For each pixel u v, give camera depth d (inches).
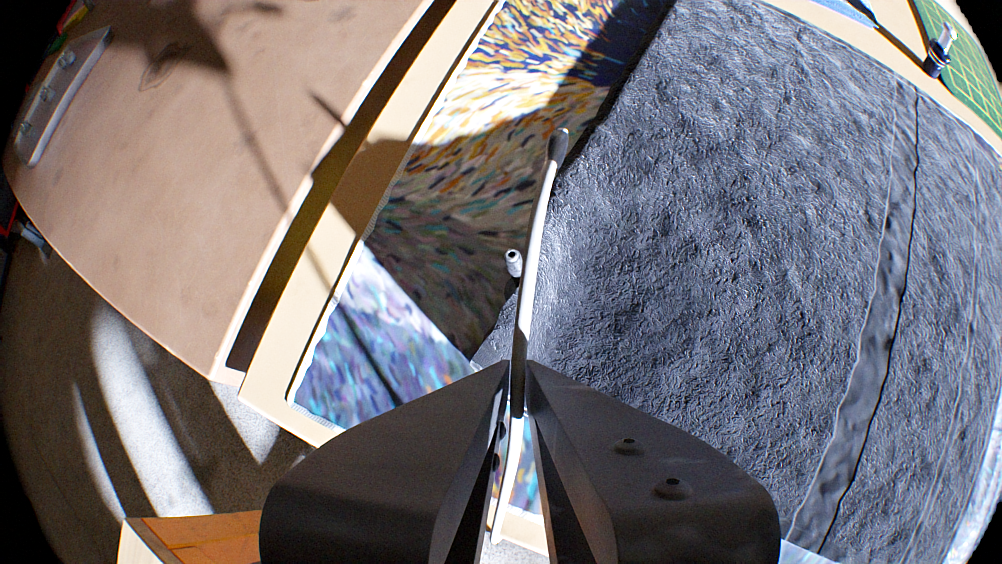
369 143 9.90
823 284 7.34
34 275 60.17
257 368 8.61
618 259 7.97
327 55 11.12
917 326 6.80
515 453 4.79
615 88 9.15
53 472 46.49
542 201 4.49
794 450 6.60
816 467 6.44
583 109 9.40
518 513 7.22
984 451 5.75
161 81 12.43
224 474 43.76
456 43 10.56
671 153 8.48
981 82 8.51
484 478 3.59
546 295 7.37
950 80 8.63
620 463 2.30
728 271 7.65
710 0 9.71
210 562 9.19
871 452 6.32
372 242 9.05
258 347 8.75
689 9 9.66
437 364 8.16
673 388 7.20
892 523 5.81
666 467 2.22
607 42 9.95
